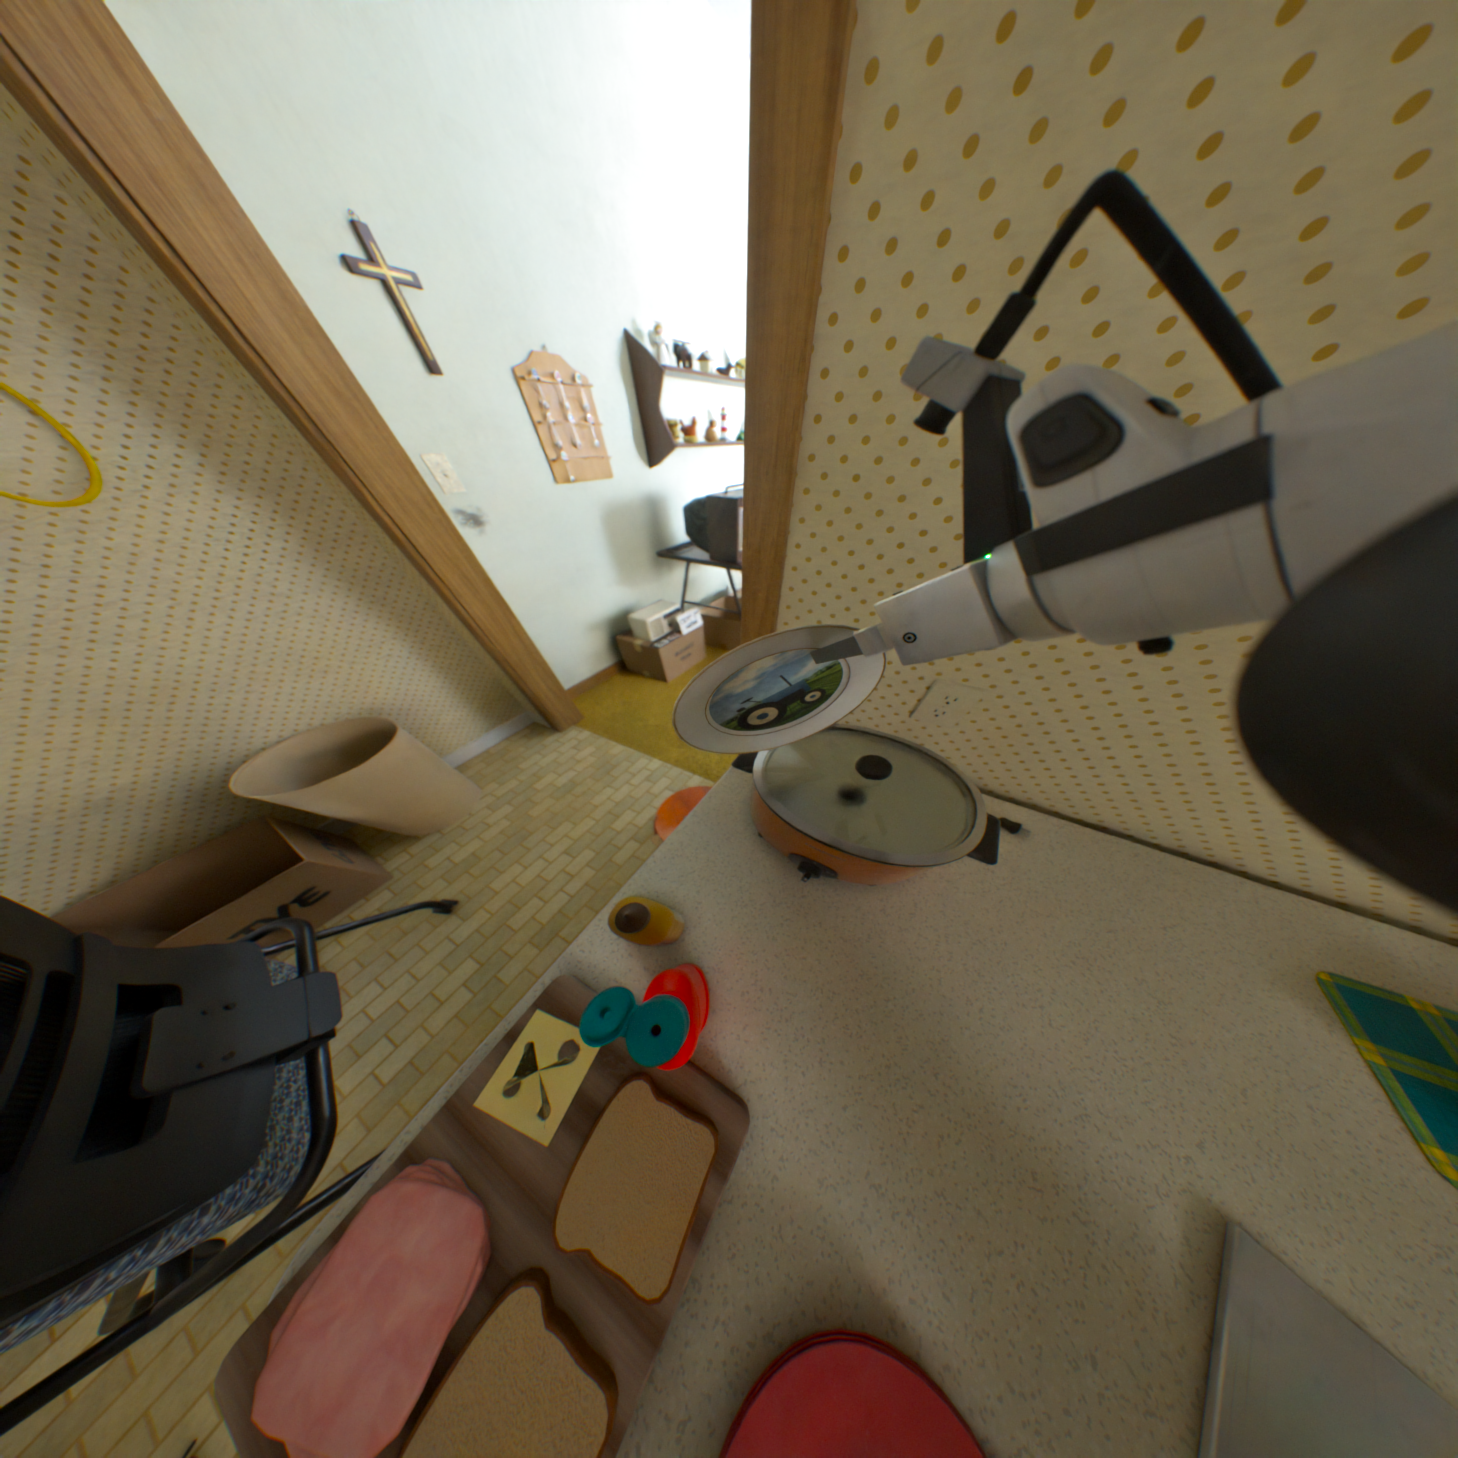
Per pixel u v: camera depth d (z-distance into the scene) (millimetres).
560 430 1221
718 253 1392
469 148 800
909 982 409
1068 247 219
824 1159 309
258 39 581
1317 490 84
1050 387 112
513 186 880
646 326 1300
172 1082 425
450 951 980
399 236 779
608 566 1679
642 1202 275
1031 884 499
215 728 902
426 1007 885
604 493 1481
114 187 473
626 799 1386
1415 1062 360
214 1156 415
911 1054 362
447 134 768
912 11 188
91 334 583
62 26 415
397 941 998
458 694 1378
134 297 596
